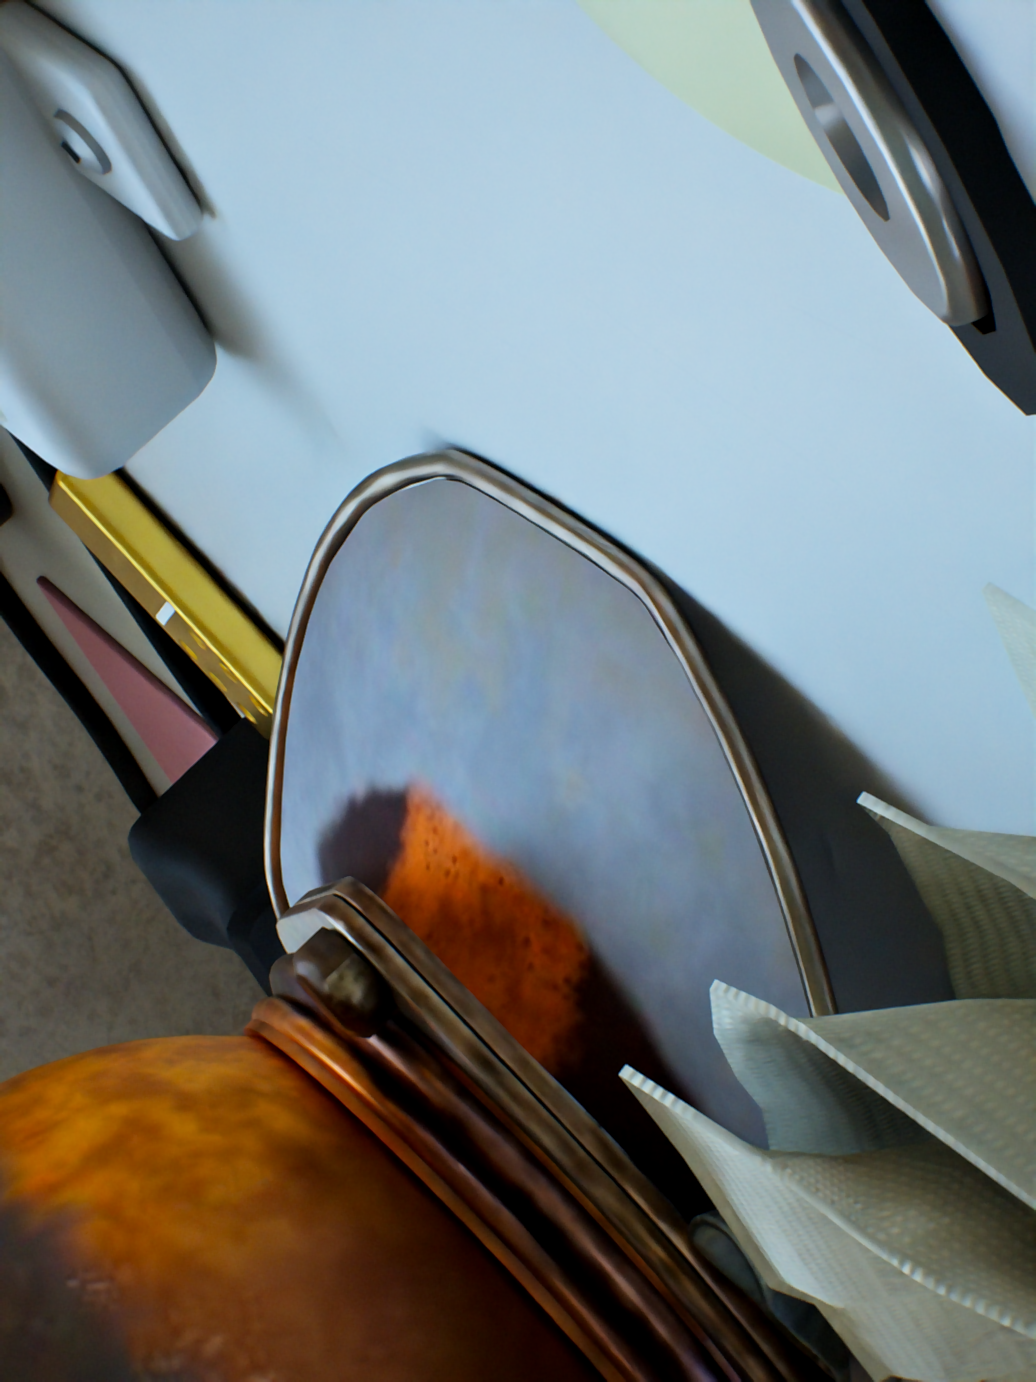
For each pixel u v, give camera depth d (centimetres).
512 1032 36.6
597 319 30.6
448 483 37.3
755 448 29.8
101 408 41.0
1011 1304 23.5
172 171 37.6
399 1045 36.8
